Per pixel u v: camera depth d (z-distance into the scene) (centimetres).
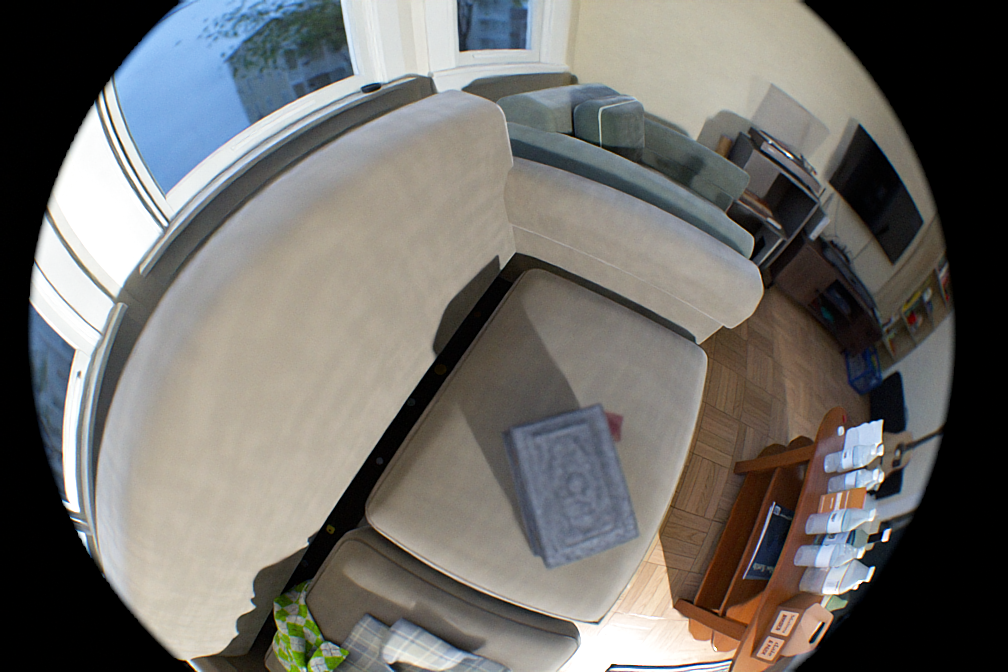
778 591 20.2
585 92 78.3
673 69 86.5
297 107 54.7
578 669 42.5
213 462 21.5
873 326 62.0
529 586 36.3
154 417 14.6
